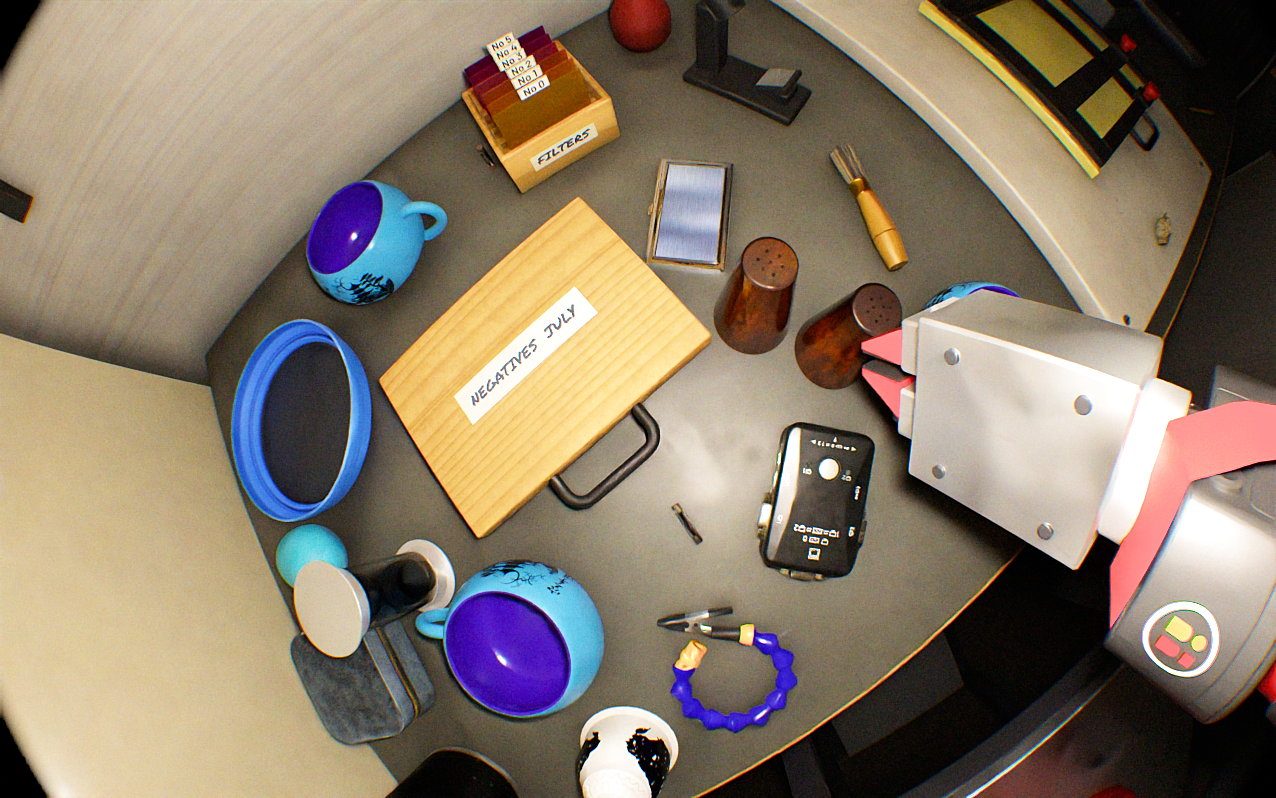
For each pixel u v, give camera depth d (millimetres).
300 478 348
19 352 145
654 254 332
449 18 310
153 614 209
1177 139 274
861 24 334
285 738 254
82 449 204
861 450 279
